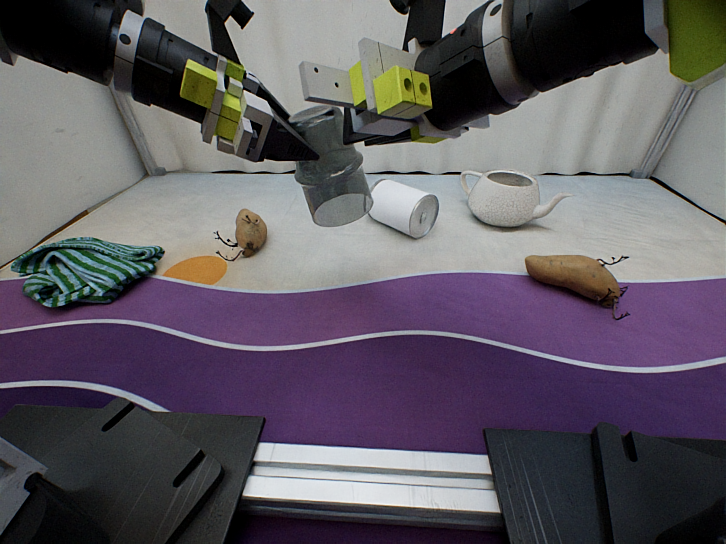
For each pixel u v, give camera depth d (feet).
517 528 0.687
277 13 2.135
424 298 1.489
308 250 1.824
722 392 1.091
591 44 0.501
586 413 1.041
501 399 1.085
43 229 1.989
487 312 1.410
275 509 0.805
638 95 2.301
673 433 0.986
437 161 2.640
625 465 0.750
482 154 2.623
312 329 1.349
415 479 0.801
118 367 1.214
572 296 1.483
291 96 2.437
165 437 0.820
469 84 0.638
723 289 1.503
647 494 0.704
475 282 1.575
